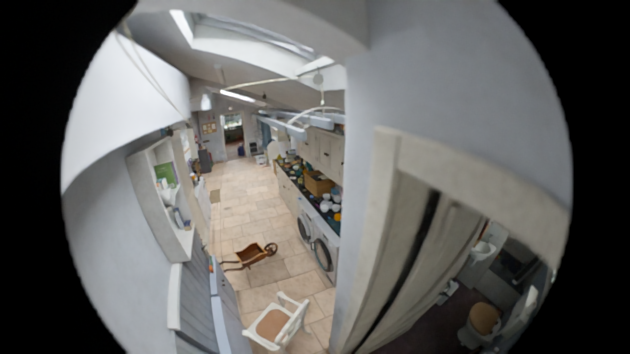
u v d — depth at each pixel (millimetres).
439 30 149
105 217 368
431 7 135
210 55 926
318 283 2328
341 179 2265
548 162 69
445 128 208
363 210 443
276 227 3490
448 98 188
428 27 162
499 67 99
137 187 680
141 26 293
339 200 2514
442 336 1152
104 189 390
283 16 237
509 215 122
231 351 819
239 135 11207
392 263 437
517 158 115
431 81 203
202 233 2649
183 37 562
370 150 374
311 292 2188
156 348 287
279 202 4332
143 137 831
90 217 256
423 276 526
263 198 4514
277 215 3855
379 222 364
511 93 99
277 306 1609
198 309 897
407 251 451
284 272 2507
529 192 95
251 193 4748
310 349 1421
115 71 181
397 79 259
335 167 2360
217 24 726
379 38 255
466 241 632
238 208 4087
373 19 243
